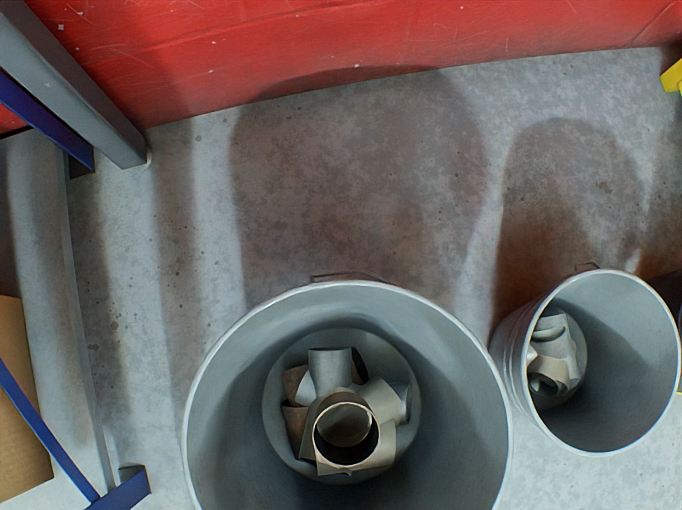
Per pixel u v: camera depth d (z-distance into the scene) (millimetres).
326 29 585
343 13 558
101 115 538
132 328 694
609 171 724
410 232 711
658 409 498
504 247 708
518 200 717
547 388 645
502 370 596
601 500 661
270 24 551
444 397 579
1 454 460
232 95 699
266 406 677
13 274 583
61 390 565
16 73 408
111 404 680
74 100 486
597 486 664
